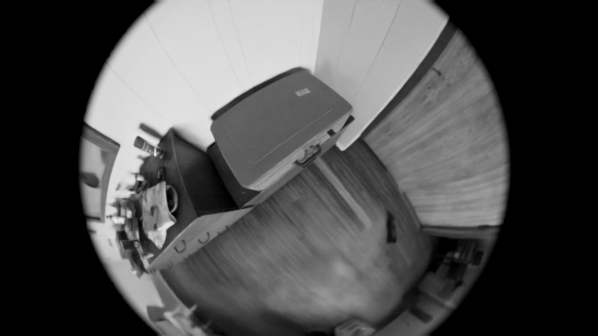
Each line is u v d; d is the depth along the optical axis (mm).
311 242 1021
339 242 1016
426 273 744
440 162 521
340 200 1117
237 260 952
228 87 494
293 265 959
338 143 1193
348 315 715
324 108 538
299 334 612
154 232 241
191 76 306
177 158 365
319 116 525
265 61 493
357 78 551
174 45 141
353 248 995
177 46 154
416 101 496
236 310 733
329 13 295
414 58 210
